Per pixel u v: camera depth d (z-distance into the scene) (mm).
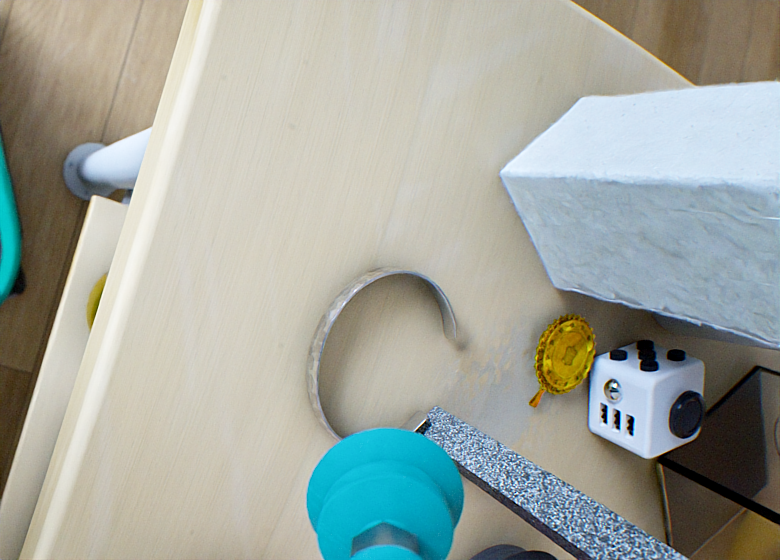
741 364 220
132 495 221
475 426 219
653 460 228
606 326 213
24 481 799
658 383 184
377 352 213
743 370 220
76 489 220
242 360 212
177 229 202
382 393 216
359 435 125
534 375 215
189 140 196
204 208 201
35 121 1013
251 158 197
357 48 190
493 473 174
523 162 190
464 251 205
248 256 204
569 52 189
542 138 192
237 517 225
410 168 199
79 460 218
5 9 971
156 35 986
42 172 1031
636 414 193
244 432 217
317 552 229
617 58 190
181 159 197
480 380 216
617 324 213
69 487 221
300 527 227
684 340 216
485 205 202
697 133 129
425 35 189
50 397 776
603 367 208
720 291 129
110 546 226
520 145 197
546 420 221
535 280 208
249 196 200
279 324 209
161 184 199
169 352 211
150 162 213
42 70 995
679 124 138
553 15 186
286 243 204
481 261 206
